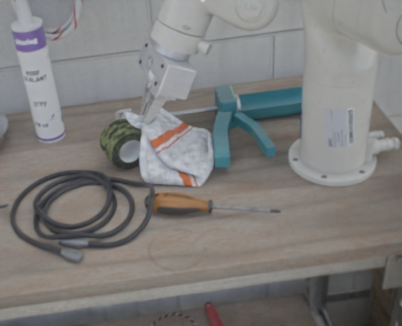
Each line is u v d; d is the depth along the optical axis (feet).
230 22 2.634
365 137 2.724
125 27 3.492
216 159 2.847
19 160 3.210
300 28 3.591
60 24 3.447
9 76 3.602
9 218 2.814
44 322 4.835
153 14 3.462
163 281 2.439
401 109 3.980
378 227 2.512
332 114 2.608
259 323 4.491
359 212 2.600
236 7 2.569
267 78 3.762
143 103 2.995
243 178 2.881
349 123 2.620
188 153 2.934
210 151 2.951
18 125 3.517
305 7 2.477
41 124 3.258
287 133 3.159
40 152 3.254
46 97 3.169
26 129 3.470
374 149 2.804
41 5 3.376
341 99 2.555
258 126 3.036
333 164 2.751
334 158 2.731
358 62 2.482
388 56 3.749
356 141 2.689
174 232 2.617
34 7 3.378
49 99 3.183
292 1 3.491
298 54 3.687
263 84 3.618
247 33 3.579
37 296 2.425
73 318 4.838
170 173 2.884
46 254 2.585
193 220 2.668
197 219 2.671
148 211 2.616
